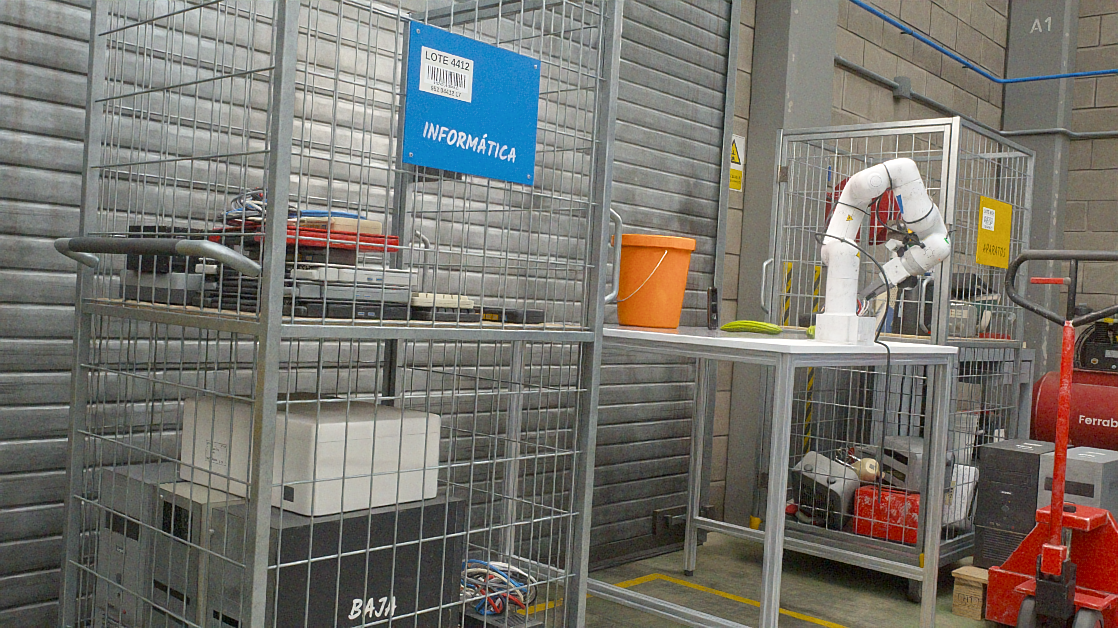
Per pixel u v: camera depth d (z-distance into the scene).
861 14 5.238
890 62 5.518
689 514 3.726
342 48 2.826
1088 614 2.946
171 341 2.508
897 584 3.783
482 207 3.252
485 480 3.338
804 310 4.110
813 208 4.552
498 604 2.315
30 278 2.252
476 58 1.834
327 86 2.795
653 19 3.850
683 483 4.169
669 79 3.946
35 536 2.295
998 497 3.472
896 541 3.664
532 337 1.991
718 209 4.246
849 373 4.642
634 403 3.906
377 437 1.809
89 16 2.315
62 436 2.328
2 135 2.194
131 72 2.393
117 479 1.992
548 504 3.564
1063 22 6.527
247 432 1.824
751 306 4.455
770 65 4.428
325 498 1.724
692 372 4.173
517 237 3.376
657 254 3.043
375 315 1.759
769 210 4.409
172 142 2.476
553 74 3.461
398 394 2.578
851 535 3.643
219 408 1.882
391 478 1.837
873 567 3.242
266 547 1.571
